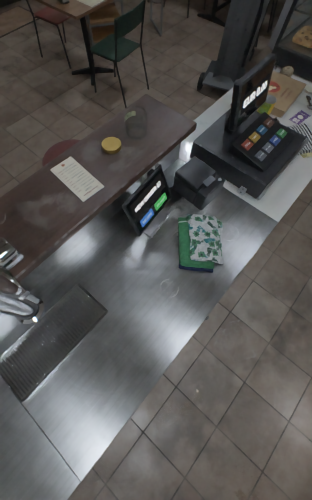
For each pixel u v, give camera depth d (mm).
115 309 910
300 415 1517
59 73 3023
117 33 2139
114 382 808
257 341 1701
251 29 2292
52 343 834
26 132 2576
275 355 1663
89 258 997
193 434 1473
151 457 1425
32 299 606
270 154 1080
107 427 755
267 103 1271
